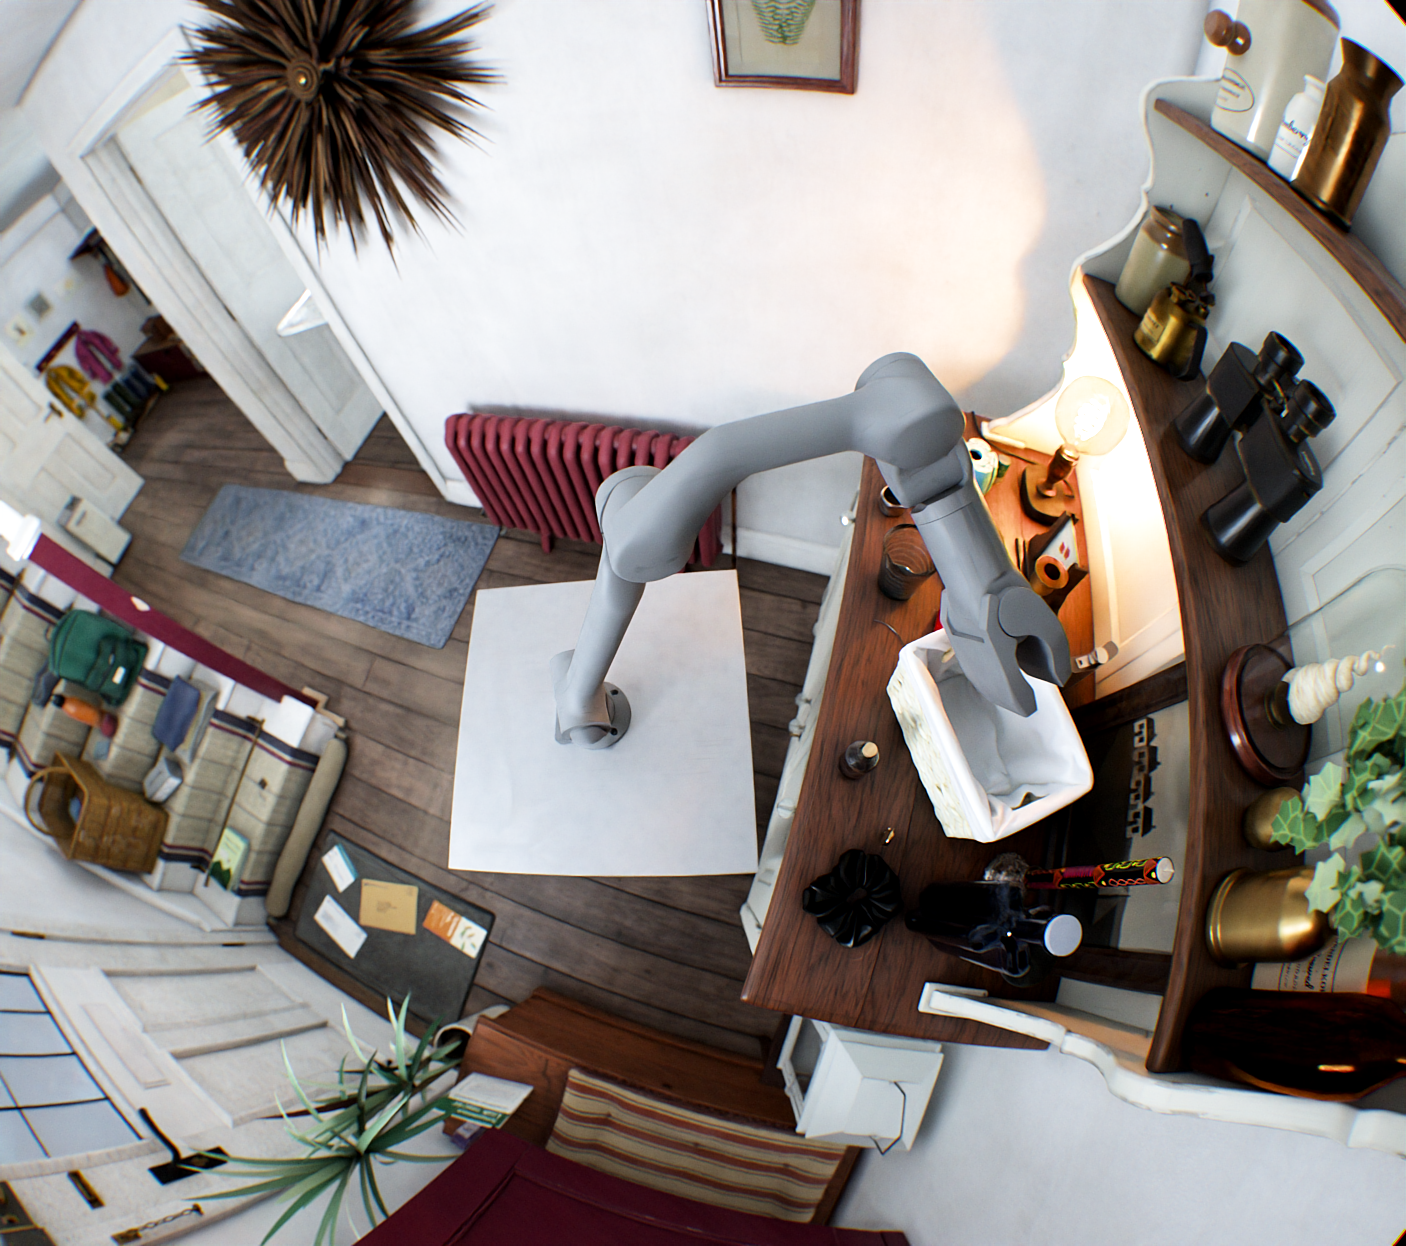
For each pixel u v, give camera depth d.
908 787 0.622
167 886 1.326
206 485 2.734
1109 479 0.671
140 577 2.500
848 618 0.733
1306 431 0.201
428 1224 0.366
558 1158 0.617
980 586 0.404
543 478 1.590
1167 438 0.369
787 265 0.929
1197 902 0.216
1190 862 0.235
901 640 0.703
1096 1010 0.384
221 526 2.509
